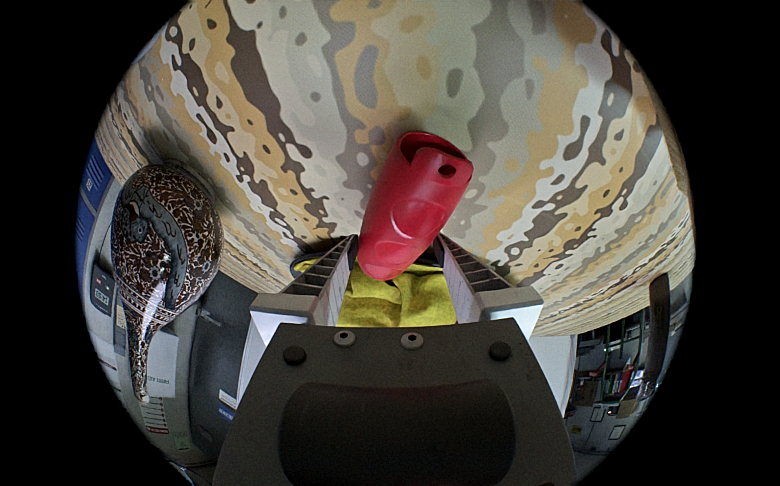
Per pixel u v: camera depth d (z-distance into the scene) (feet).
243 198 0.704
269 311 0.238
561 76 0.193
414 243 0.429
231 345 3.274
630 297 0.878
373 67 0.280
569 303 1.106
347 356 0.175
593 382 5.649
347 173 0.523
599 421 3.392
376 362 0.169
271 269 1.539
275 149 0.476
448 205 0.354
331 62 0.276
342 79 0.306
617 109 0.168
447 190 0.323
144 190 0.345
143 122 0.321
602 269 0.652
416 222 0.379
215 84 0.290
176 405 2.205
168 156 0.506
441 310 0.910
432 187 0.319
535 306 0.224
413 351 0.178
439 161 0.282
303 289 0.318
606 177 0.312
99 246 1.001
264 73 0.289
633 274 0.609
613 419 2.452
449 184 0.314
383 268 0.536
